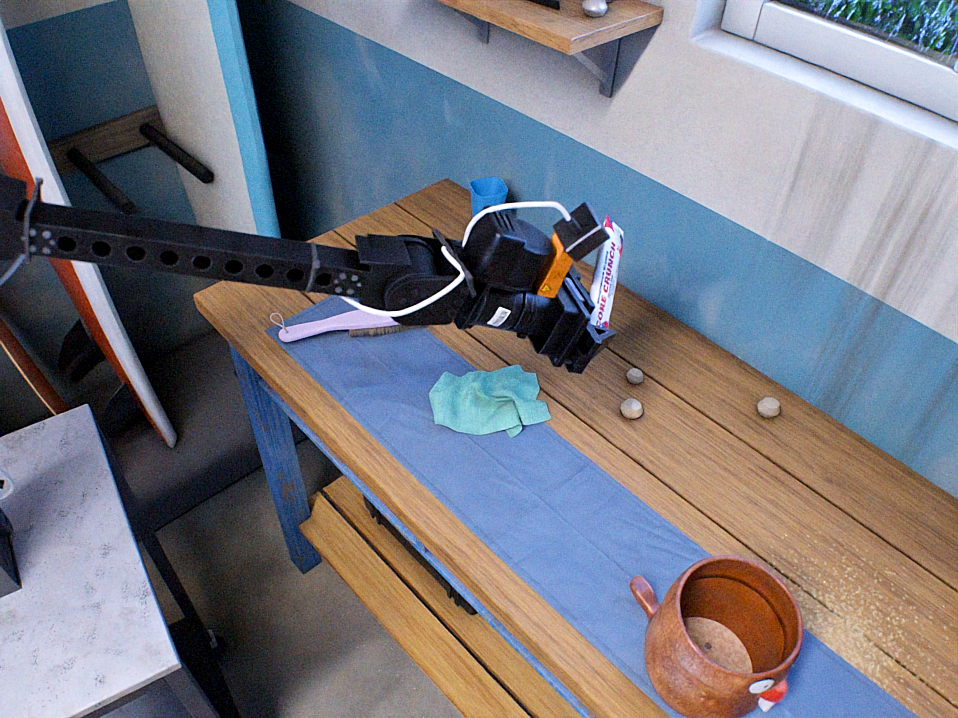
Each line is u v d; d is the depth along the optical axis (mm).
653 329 1222
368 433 1043
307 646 1712
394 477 990
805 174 950
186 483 2025
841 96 874
